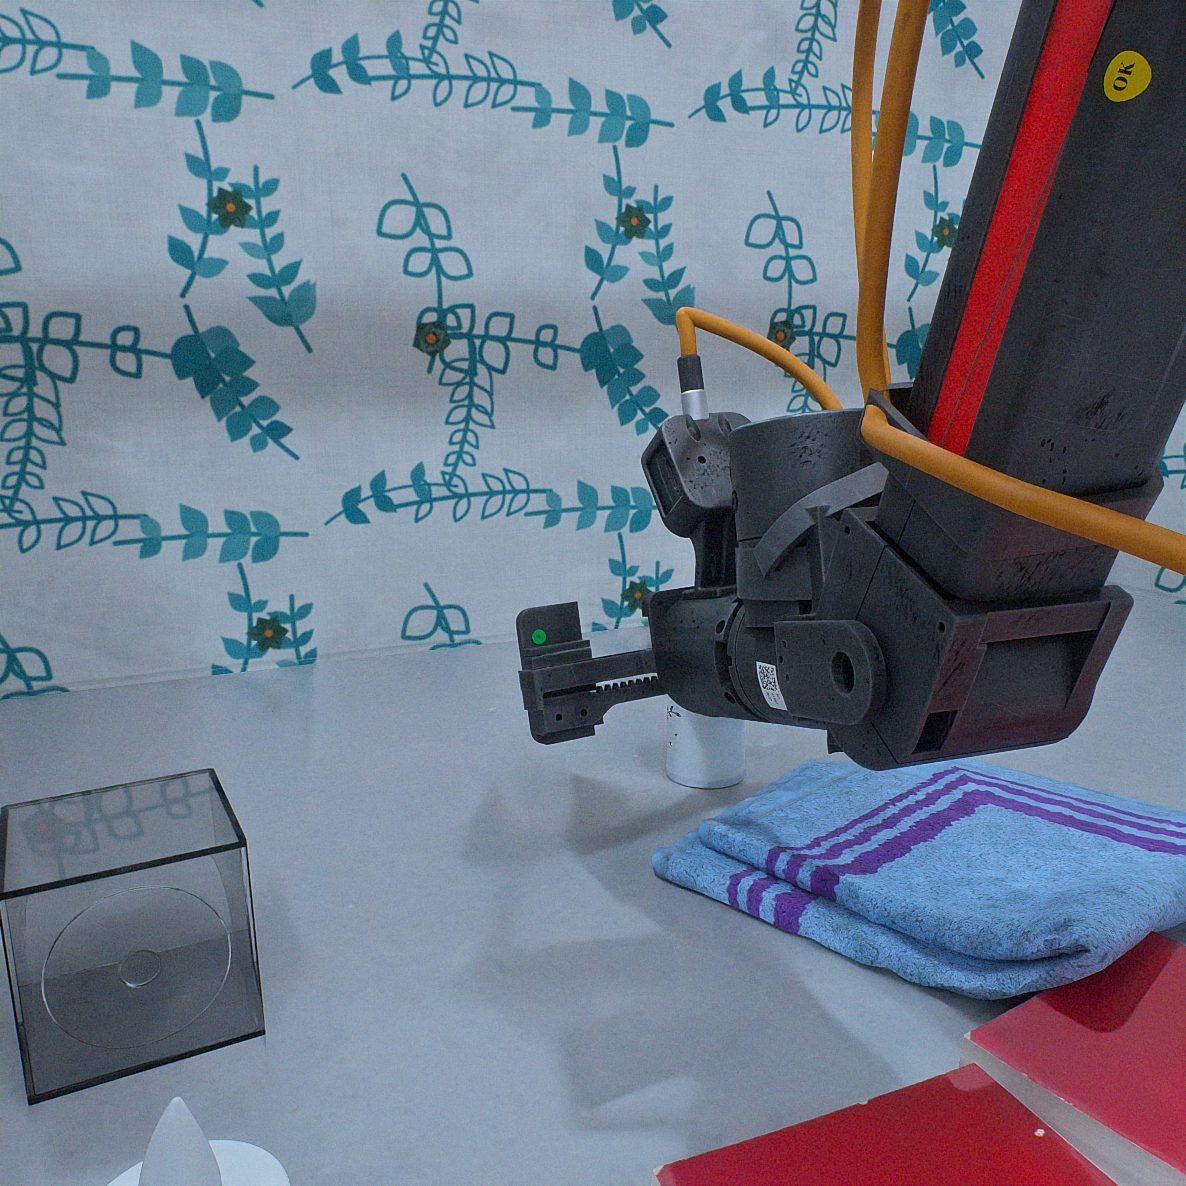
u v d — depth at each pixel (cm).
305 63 75.9
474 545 87.8
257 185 76.3
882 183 26.0
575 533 90.9
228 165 75.4
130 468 77.0
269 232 77.2
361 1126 32.8
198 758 64.4
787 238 92.6
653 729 68.0
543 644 45.7
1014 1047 33.6
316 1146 32.0
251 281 77.4
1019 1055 33.2
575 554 91.3
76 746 66.9
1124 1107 30.9
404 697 75.6
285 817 55.6
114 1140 32.4
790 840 48.1
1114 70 20.9
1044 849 46.9
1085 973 35.5
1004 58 97.1
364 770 61.9
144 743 67.2
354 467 82.9
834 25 90.3
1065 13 22.1
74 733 69.3
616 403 89.9
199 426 78.1
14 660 76.7
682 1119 32.8
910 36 24.1
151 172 73.7
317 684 79.1
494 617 89.7
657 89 85.7
